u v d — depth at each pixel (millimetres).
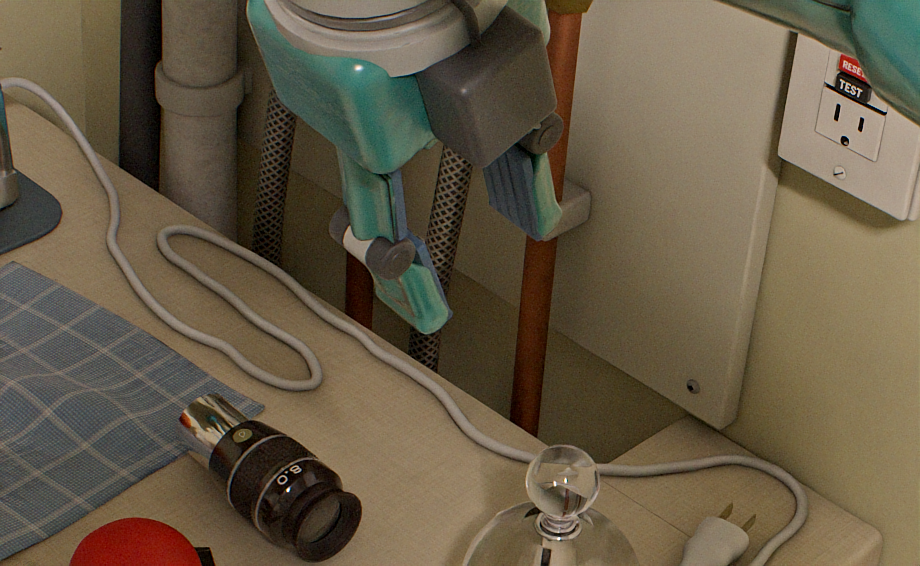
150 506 954
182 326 1056
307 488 921
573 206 1011
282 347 1063
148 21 1145
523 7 575
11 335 1036
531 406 1085
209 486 971
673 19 934
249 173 1226
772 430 1037
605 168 1006
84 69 1294
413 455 1011
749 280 983
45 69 1270
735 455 1038
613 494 1010
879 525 1019
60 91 1290
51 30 1257
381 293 673
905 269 934
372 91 547
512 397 1086
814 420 1015
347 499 934
